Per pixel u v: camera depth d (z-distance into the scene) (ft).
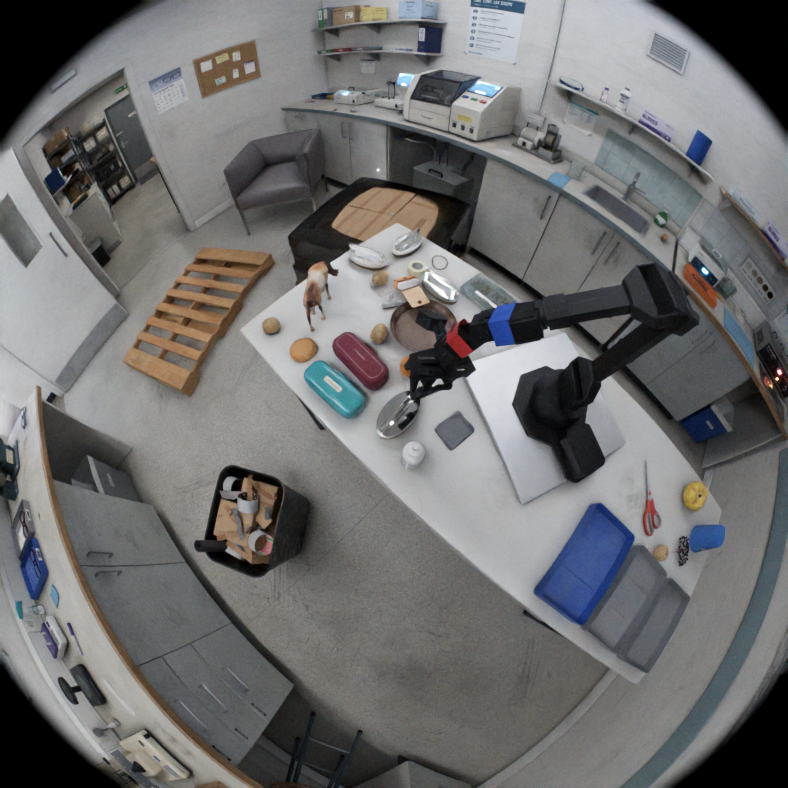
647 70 1.491
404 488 2.093
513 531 1.974
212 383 5.611
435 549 4.564
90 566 1.880
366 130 5.717
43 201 2.431
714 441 4.930
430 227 5.120
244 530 3.167
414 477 2.124
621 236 3.801
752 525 2.456
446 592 4.280
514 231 5.542
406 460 1.886
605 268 4.526
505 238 5.856
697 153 2.036
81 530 2.096
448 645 3.899
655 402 5.613
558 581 1.793
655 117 2.204
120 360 5.838
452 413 2.313
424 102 4.293
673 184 3.159
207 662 2.356
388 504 4.841
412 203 5.498
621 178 4.066
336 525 4.684
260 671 2.996
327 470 5.032
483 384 2.355
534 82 3.518
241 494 3.282
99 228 6.715
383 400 2.343
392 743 2.987
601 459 1.945
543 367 2.398
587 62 2.279
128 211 9.396
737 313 3.168
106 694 0.928
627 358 1.410
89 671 1.001
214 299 6.035
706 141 1.667
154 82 2.657
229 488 3.326
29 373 3.894
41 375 4.354
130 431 5.129
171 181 5.805
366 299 2.723
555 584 1.786
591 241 4.366
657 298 0.990
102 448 4.212
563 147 4.521
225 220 7.907
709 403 4.047
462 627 4.029
